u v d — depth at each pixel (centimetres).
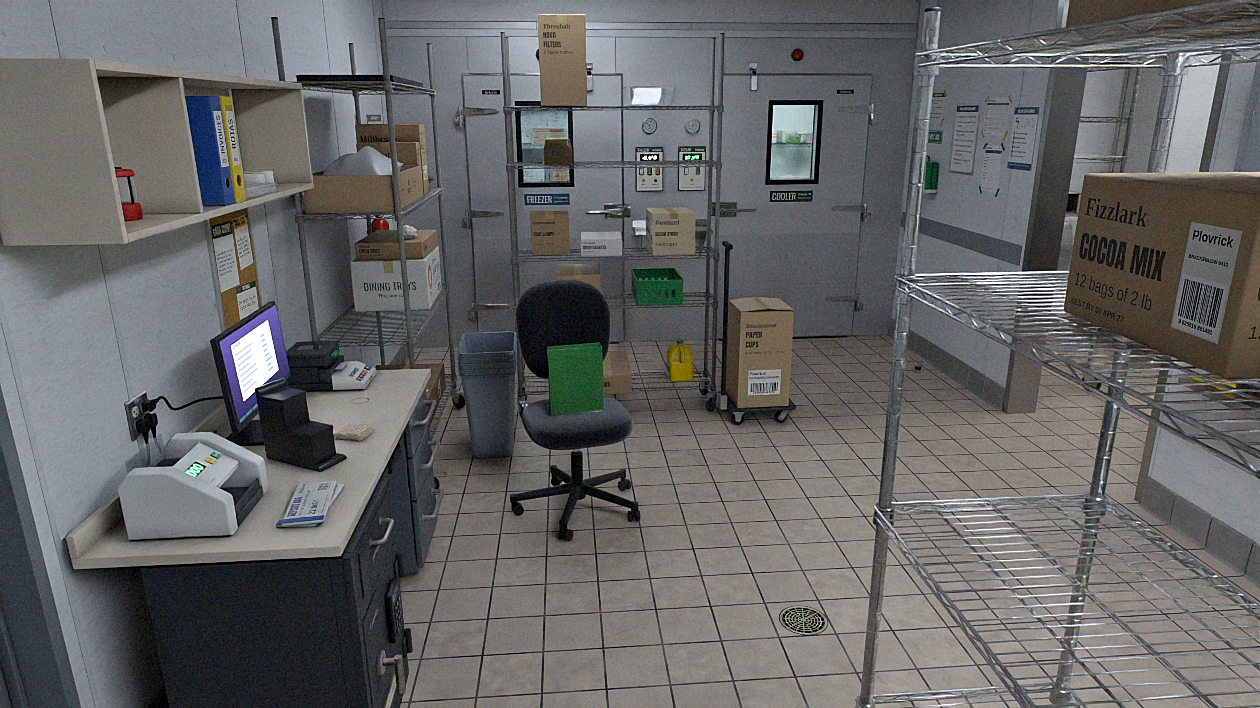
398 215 344.8
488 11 564.6
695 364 586.3
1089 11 94.8
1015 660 268.4
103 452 209.5
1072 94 434.4
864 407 499.3
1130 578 315.3
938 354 573.0
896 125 613.5
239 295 296.5
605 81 581.5
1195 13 76.3
